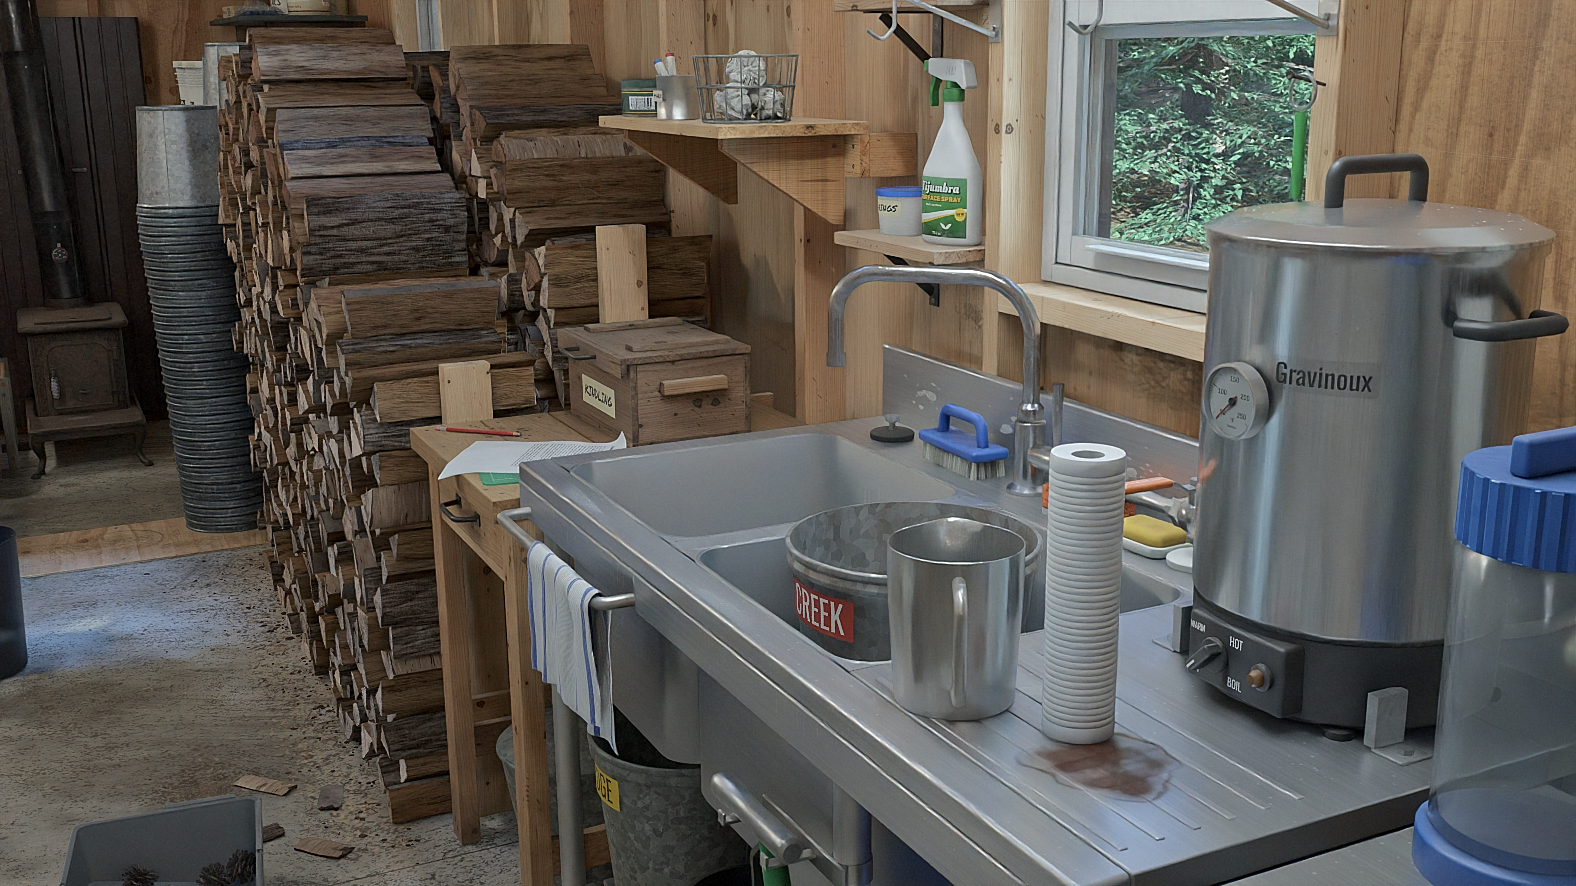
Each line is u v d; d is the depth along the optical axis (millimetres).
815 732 1459
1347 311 1249
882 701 1420
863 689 1447
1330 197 1320
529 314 3270
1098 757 1298
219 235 4777
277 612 4266
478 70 3446
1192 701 1414
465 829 2988
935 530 1456
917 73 2533
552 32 4164
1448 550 1287
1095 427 2030
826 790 1571
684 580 1753
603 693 1944
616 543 1917
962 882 1242
